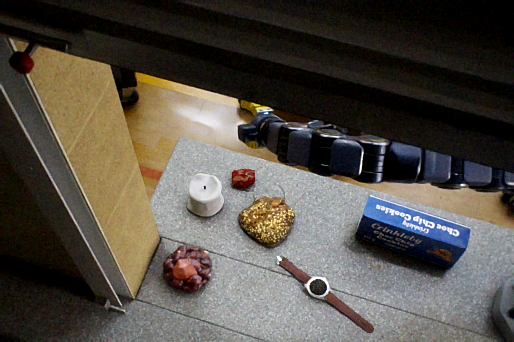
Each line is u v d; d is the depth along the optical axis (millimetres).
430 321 1193
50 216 838
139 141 2484
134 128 2517
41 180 737
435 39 372
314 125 892
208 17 422
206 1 406
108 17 452
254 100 479
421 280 1238
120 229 1007
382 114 444
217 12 419
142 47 466
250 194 1332
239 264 1246
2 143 680
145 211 1115
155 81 2649
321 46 411
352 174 747
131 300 1200
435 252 1209
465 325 1191
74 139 748
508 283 1190
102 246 981
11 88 633
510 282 1191
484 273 1249
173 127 2525
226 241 1272
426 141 455
